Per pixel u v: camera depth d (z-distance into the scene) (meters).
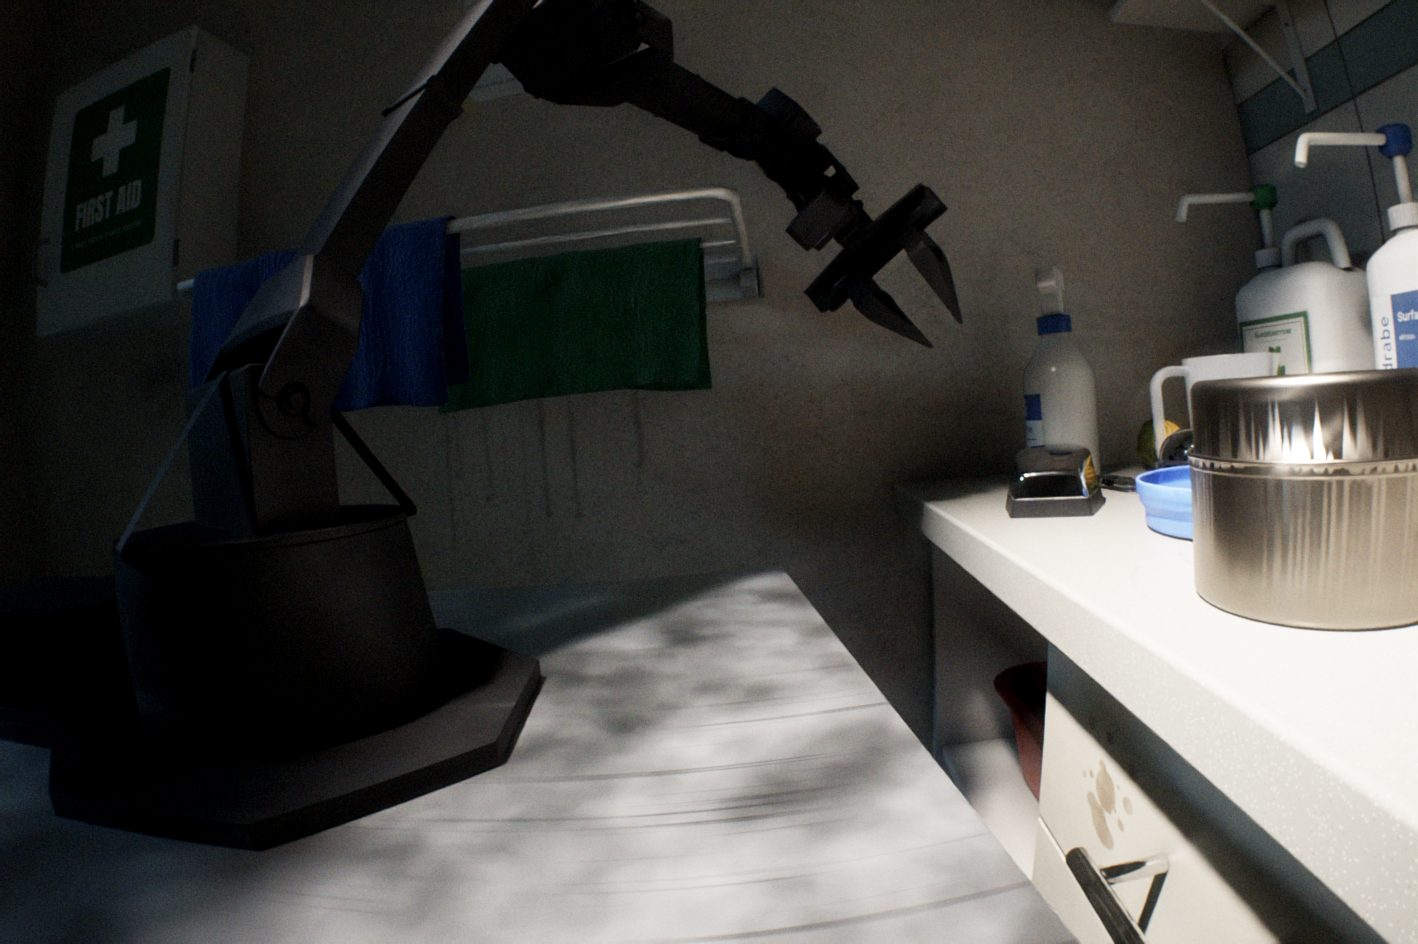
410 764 0.196
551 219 0.930
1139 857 0.274
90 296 0.850
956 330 0.888
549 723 0.250
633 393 0.929
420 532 0.965
